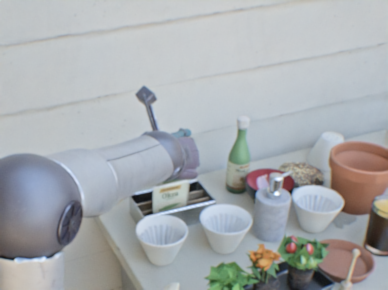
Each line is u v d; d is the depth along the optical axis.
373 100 1.569
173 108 1.317
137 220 1.233
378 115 1.607
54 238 0.449
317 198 1.227
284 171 1.374
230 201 1.320
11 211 0.431
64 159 0.509
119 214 1.289
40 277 0.464
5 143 1.196
